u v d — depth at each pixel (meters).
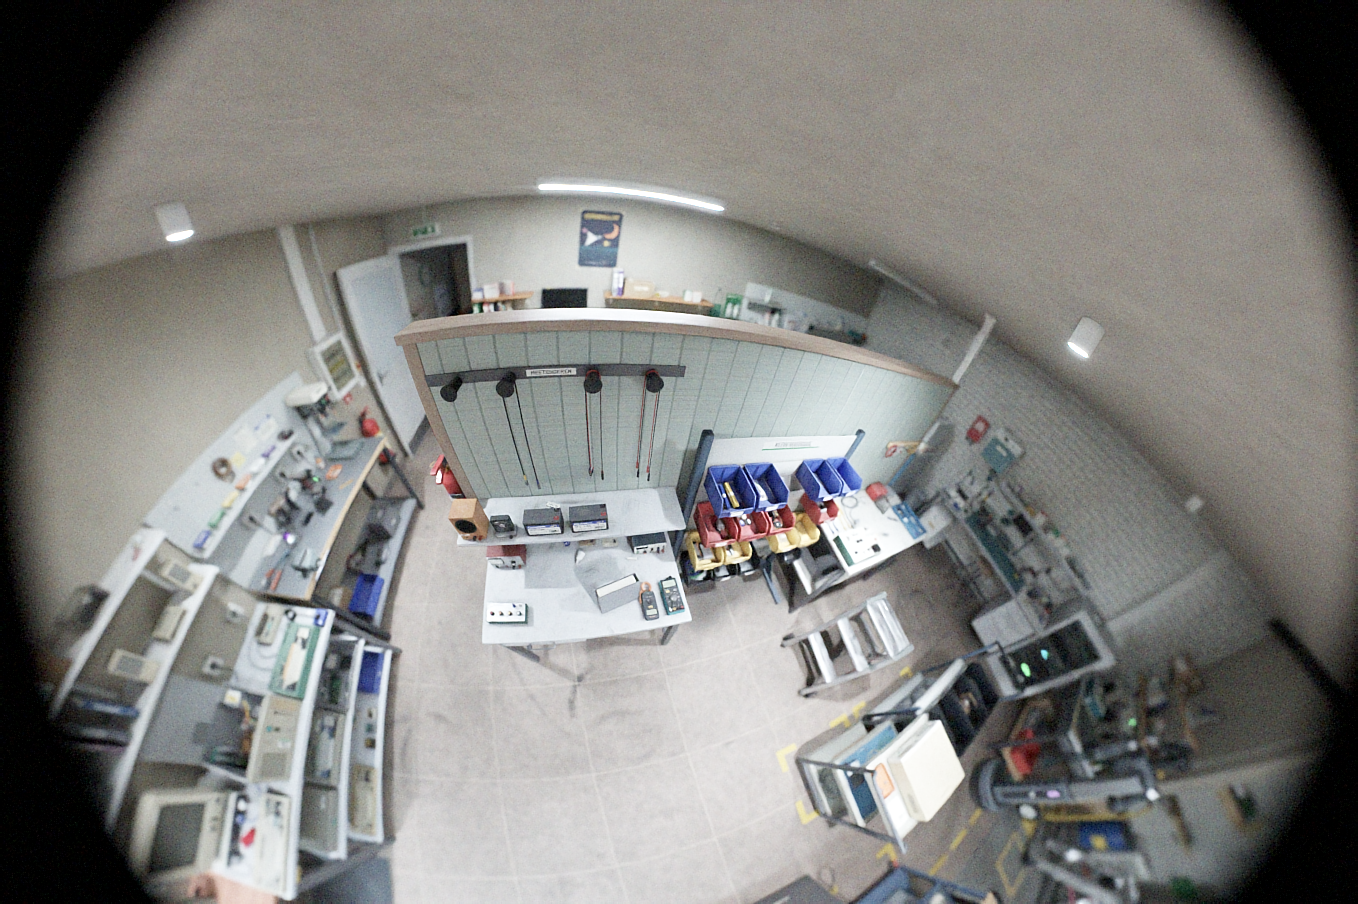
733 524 1.295
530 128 0.414
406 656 1.116
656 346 0.859
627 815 0.878
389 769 0.573
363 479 1.165
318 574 0.645
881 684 1.662
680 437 1.161
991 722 1.264
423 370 0.627
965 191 0.275
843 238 1.470
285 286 0.565
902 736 0.851
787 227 1.931
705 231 2.492
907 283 1.947
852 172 0.454
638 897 0.498
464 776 0.763
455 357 0.651
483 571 1.778
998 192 0.214
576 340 0.764
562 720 1.228
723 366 0.981
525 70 0.179
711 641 1.838
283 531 0.663
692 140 0.521
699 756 1.226
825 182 0.599
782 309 3.392
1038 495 1.747
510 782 0.844
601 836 0.749
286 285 0.570
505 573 1.151
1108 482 1.053
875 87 0.153
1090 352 0.331
